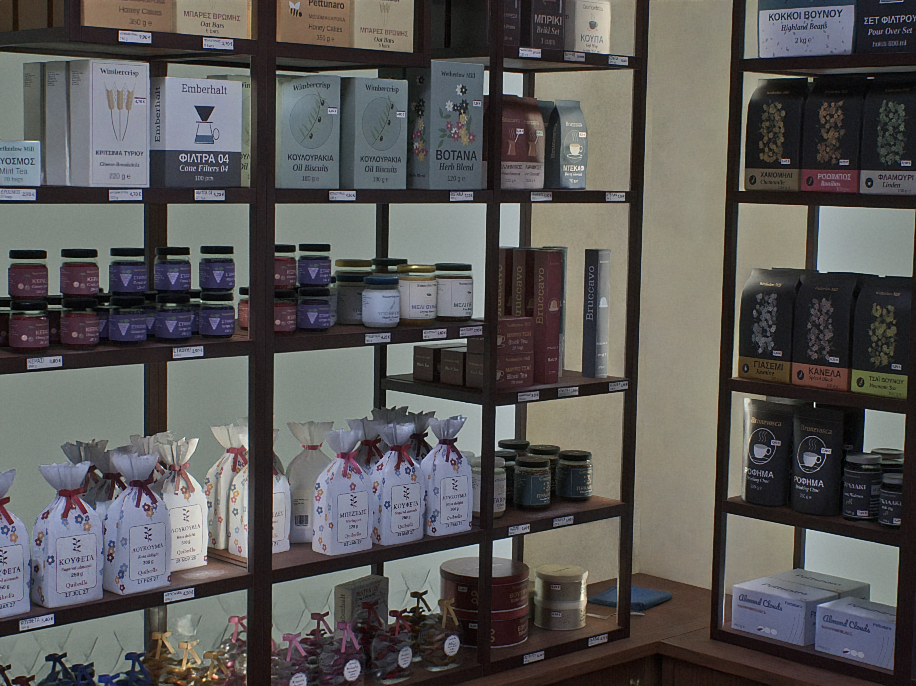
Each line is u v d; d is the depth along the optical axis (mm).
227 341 2869
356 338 3059
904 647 3327
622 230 4119
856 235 3723
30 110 2784
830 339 3437
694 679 3607
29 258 2607
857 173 3374
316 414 3458
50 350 2686
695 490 4135
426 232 3624
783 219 3900
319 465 3196
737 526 4048
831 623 3483
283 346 2944
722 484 3629
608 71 4032
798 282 3530
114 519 2796
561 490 3621
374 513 3201
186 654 2992
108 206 3074
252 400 2917
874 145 3334
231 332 2882
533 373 3512
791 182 3483
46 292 2634
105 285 3084
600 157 4040
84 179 2676
